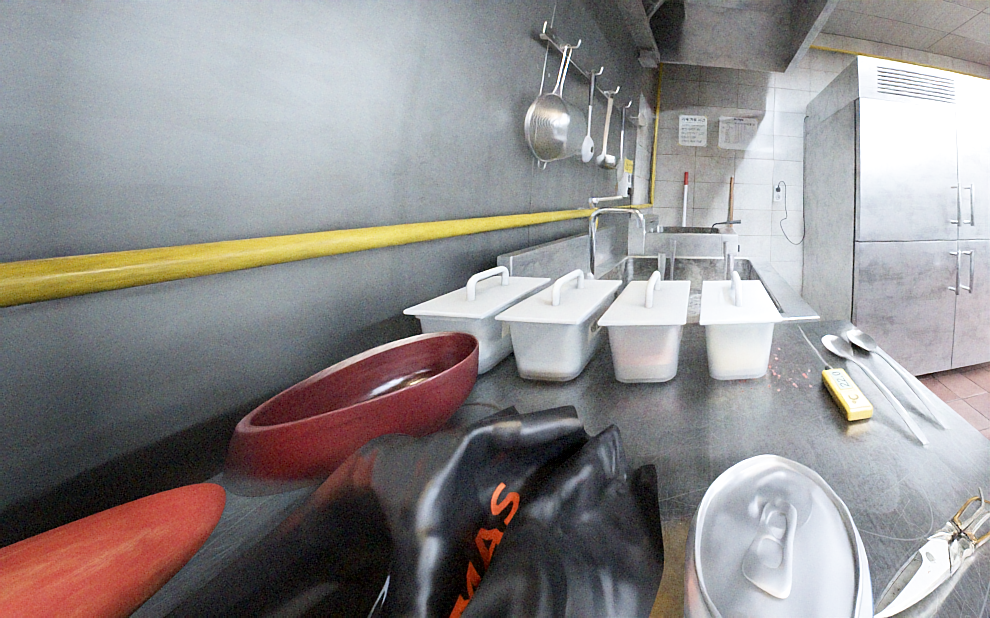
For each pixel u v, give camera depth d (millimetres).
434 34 330
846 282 1392
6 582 113
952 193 1392
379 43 265
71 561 116
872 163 1321
